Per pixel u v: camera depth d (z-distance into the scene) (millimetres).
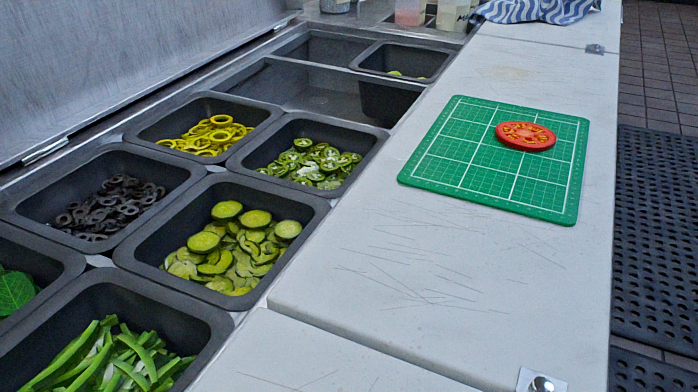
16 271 495
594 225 466
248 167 633
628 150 2412
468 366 339
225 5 889
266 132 668
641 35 3864
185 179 608
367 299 388
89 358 412
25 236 489
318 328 366
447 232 456
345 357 344
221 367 337
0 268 501
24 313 410
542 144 569
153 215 519
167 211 524
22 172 560
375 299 388
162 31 768
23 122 595
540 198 493
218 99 758
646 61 3403
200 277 489
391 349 357
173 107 727
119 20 698
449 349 351
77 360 410
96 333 426
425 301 387
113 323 448
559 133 604
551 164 546
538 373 334
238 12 922
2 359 380
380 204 490
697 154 2365
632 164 2286
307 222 552
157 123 698
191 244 513
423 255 428
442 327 367
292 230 532
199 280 482
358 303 385
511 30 947
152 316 440
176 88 752
